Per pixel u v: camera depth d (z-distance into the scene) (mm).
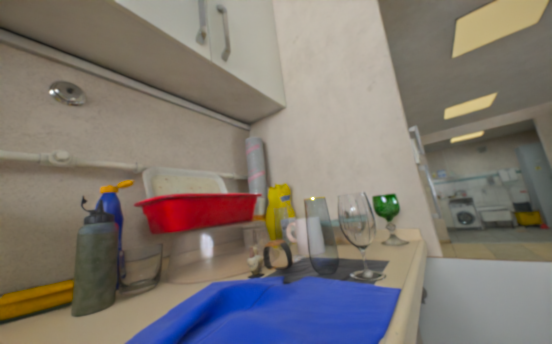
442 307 575
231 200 627
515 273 496
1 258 441
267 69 933
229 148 1008
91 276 376
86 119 601
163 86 762
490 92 3078
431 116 3690
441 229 4475
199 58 653
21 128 502
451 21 1726
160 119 767
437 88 2754
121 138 657
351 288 316
